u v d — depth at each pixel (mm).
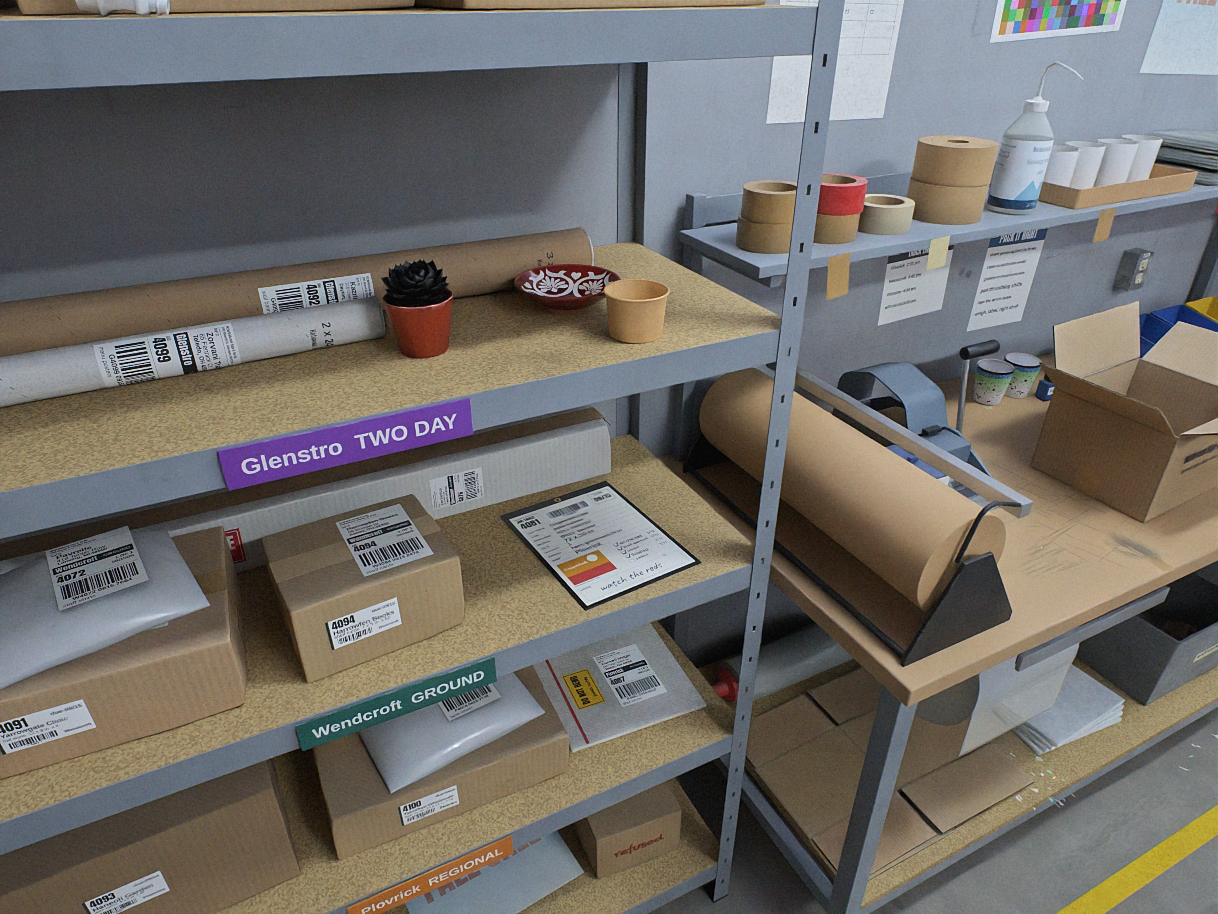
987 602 1291
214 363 1012
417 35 764
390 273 1027
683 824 1872
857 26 1550
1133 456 1578
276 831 1256
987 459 1812
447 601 1191
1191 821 2034
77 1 680
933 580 1230
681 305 1231
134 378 975
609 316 1104
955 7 1635
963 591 1239
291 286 1114
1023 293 2155
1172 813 2054
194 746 1036
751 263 1348
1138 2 1862
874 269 1866
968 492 1587
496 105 1311
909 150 1751
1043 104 1538
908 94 1681
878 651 1293
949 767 1906
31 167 1074
